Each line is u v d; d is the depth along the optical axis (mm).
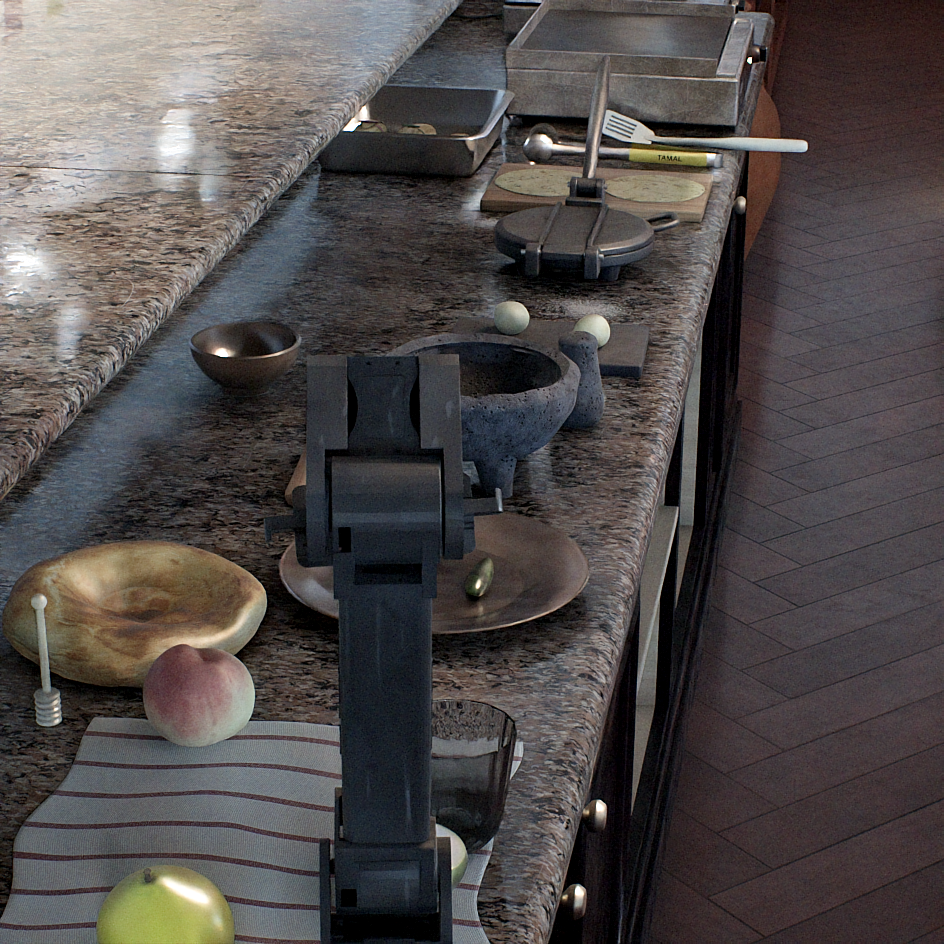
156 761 1759
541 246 2852
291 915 1563
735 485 4612
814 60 8321
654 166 3396
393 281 2872
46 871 1610
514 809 1698
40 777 1735
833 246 6146
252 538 2148
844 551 4318
